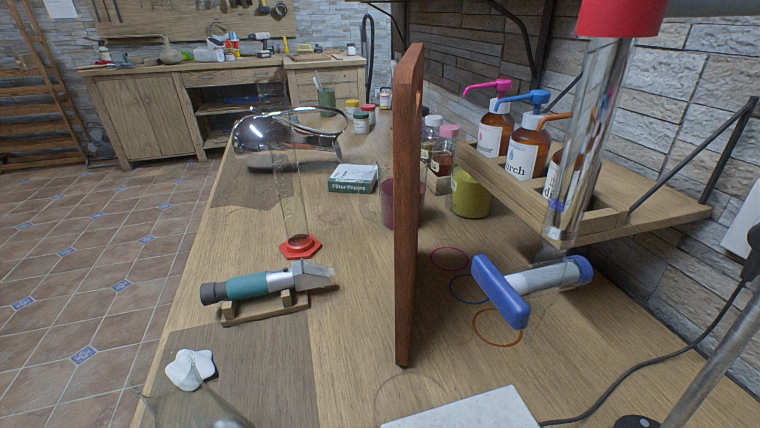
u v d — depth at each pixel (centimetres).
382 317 47.2
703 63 37.8
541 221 36.2
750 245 33.1
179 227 233.5
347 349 42.9
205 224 68.6
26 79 310.3
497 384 38.6
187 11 316.1
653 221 36.5
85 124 339.6
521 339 43.7
